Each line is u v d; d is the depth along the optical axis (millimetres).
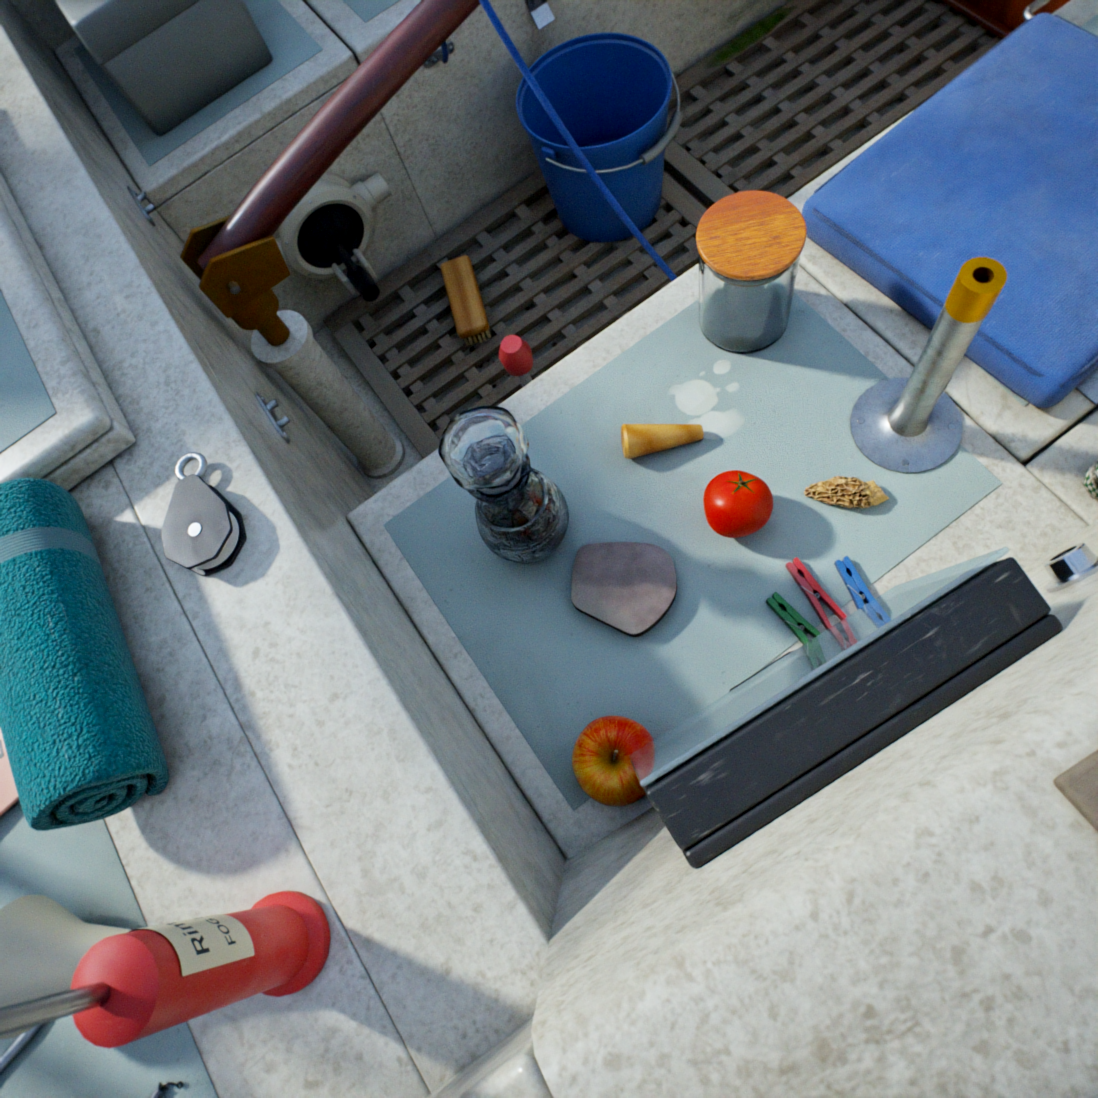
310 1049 447
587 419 796
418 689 583
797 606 696
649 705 690
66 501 555
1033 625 421
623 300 1276
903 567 692
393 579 776
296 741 511
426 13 755
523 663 723
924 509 705
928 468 714
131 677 509
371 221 1222
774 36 1433
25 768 452
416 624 757
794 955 304
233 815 502
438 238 1410
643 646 709
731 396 776
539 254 1339
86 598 512
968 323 557
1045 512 686
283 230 1150
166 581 571
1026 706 343
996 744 329
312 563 553
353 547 737
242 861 491
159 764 486
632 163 1128
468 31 1131
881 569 694
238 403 680
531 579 749
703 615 708
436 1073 432
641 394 795
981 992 289
